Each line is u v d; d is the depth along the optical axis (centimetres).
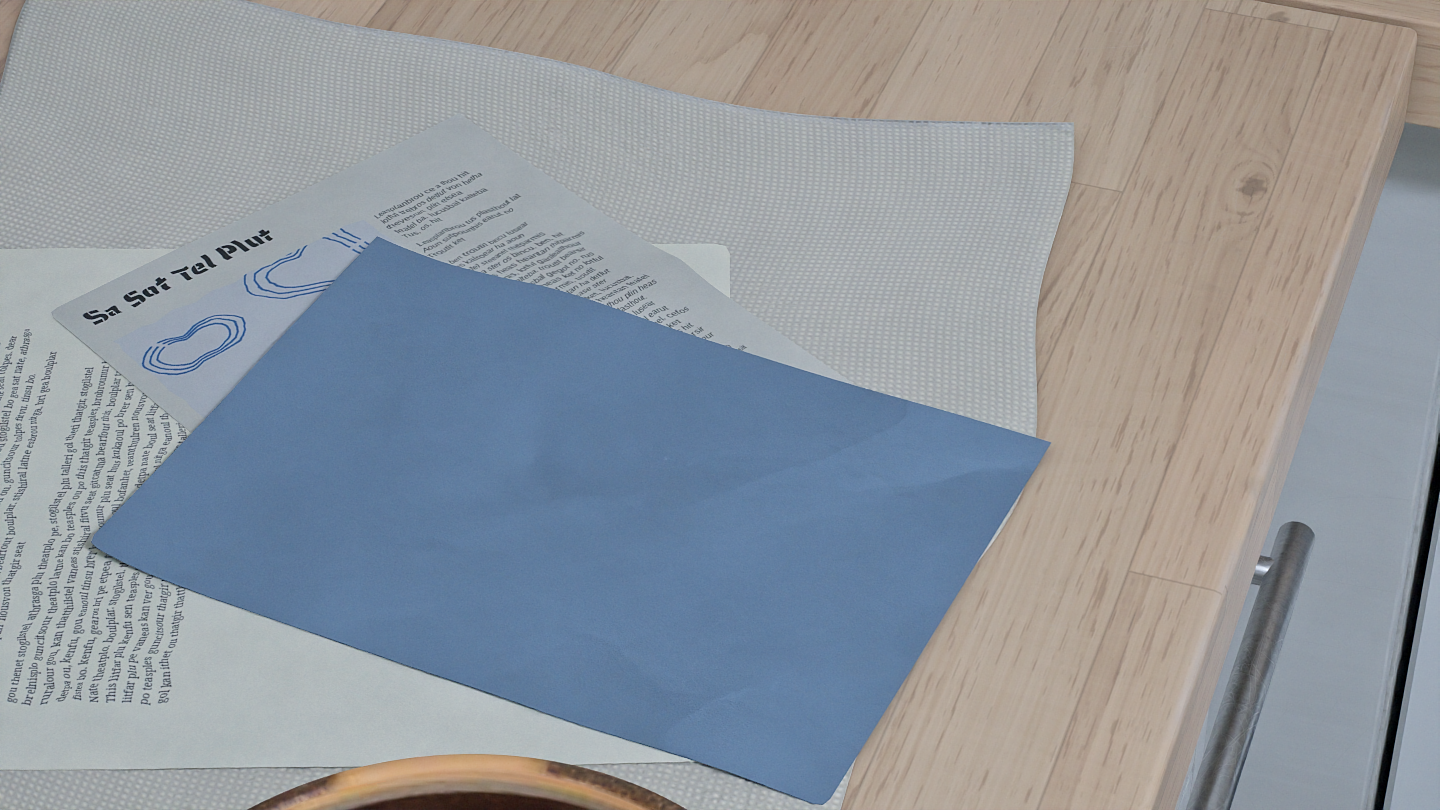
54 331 89.9
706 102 98.4
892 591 81.2
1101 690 78.7
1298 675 126.3
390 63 100.2
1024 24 101.8
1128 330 89.7
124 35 101.7
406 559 82.2
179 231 93.6
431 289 90.9
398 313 90.1
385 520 83.4
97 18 102.4
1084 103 98.4
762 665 79.0
